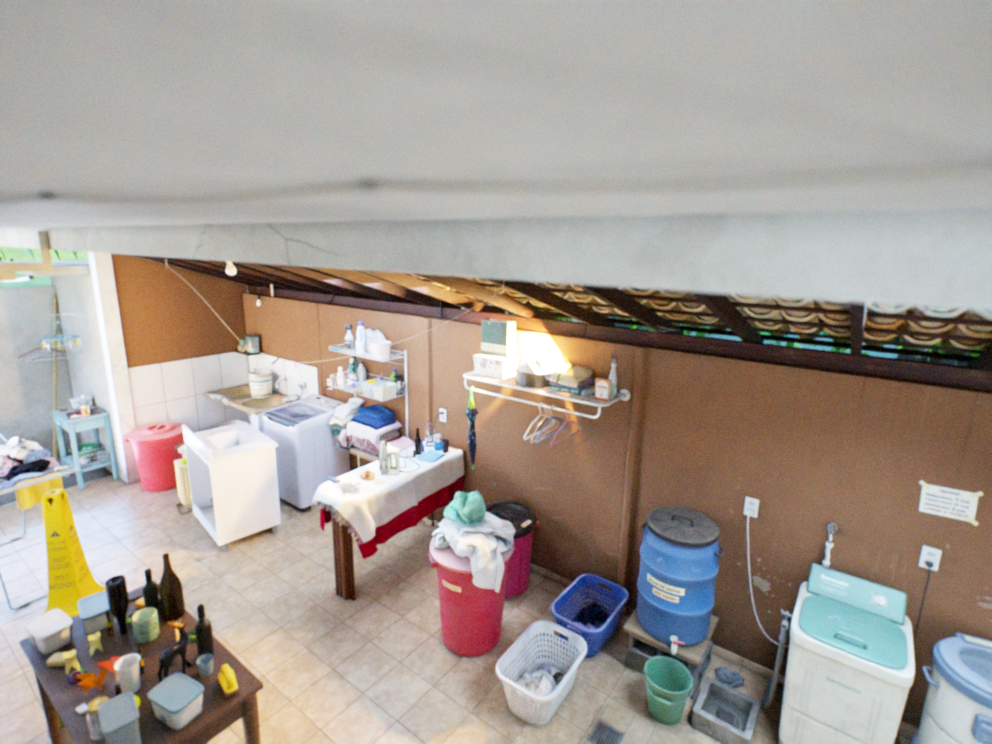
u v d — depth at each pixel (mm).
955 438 2509
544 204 649
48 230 2816
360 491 3721
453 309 4417
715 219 783
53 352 5716
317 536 4729
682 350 3298
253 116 214
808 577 3013
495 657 3378
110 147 294
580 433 3786
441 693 3101
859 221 678
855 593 2751
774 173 350
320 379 5663
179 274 5787
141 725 2027
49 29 128
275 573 4196
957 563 2584
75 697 2145
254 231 1566
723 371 3108
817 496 2914
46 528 3563
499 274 1042
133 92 182
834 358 2808
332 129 237
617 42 130
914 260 651
